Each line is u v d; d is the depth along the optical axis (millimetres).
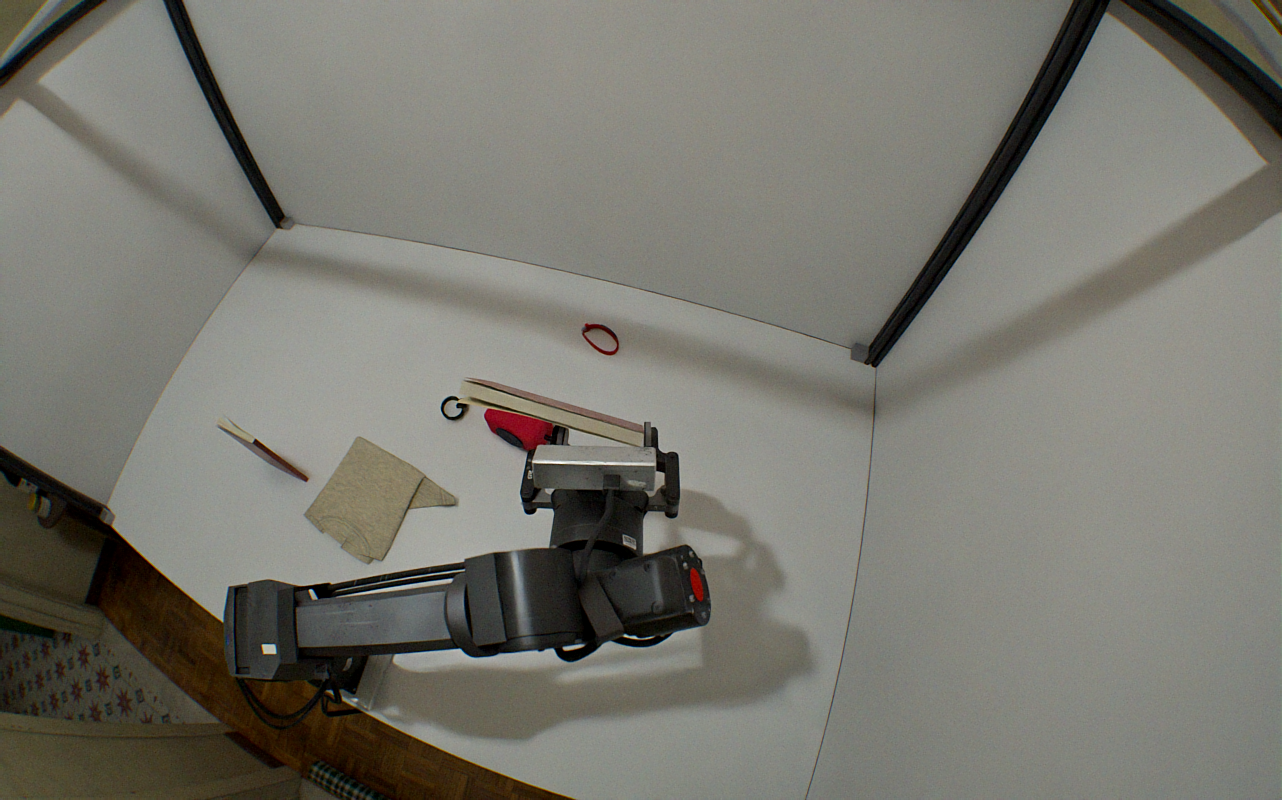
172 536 724
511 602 265
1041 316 429
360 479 801
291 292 1006
